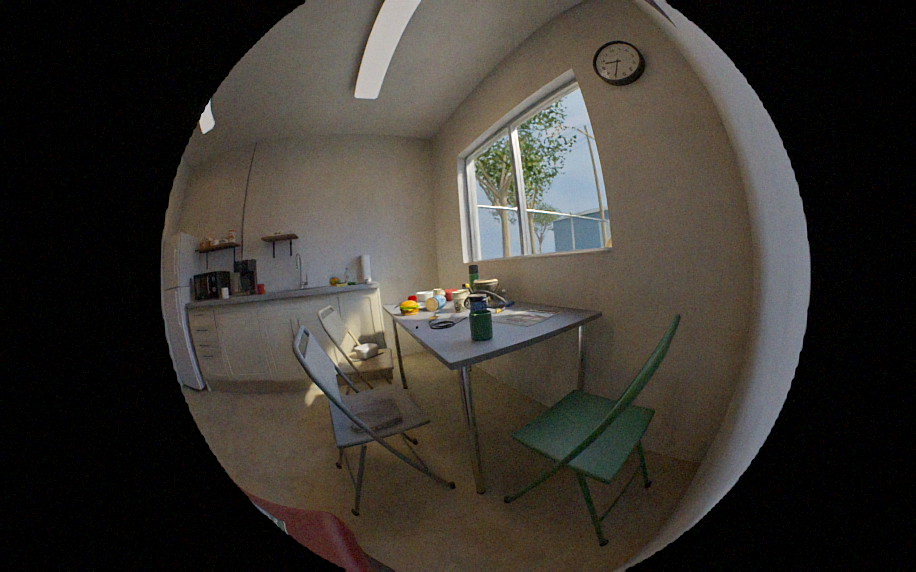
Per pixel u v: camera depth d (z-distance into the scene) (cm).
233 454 37.2
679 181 67.4
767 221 20.4
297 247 198.4
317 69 102.6
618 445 50.2
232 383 109.1
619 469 40.7
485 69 156.0
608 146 92.5
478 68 154.1
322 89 130.7
